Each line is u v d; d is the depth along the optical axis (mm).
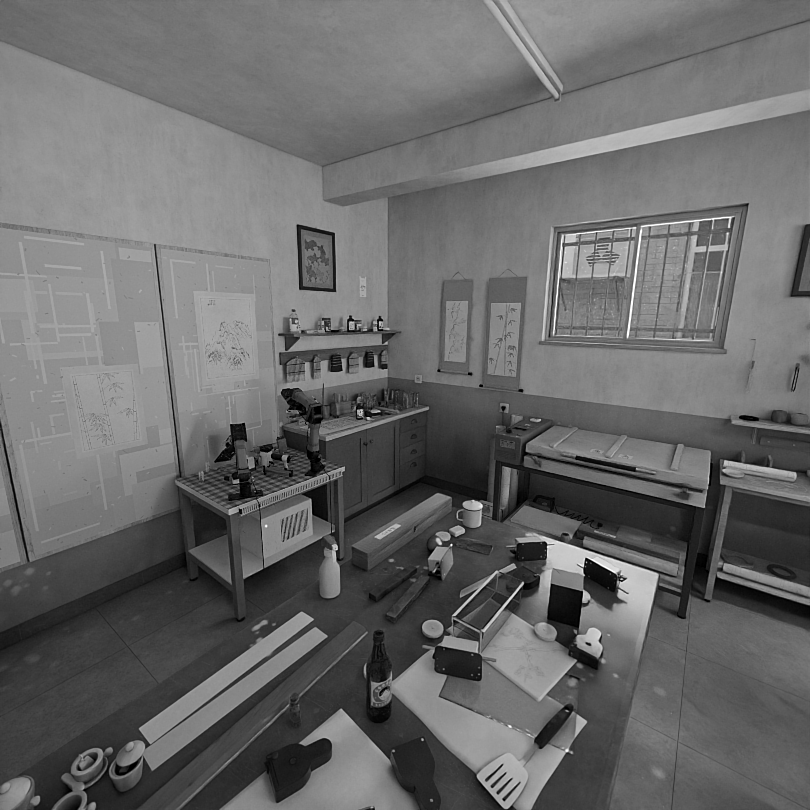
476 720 975
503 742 926
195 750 901
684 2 1585
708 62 1868
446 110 2436
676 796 1526
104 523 2407
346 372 3925
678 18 1670
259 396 3129
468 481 4031
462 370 3852
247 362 3006
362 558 1546
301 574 2806
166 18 1705
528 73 2058
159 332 2505
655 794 1531
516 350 3504
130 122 2290
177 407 2652
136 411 2460
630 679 1092
